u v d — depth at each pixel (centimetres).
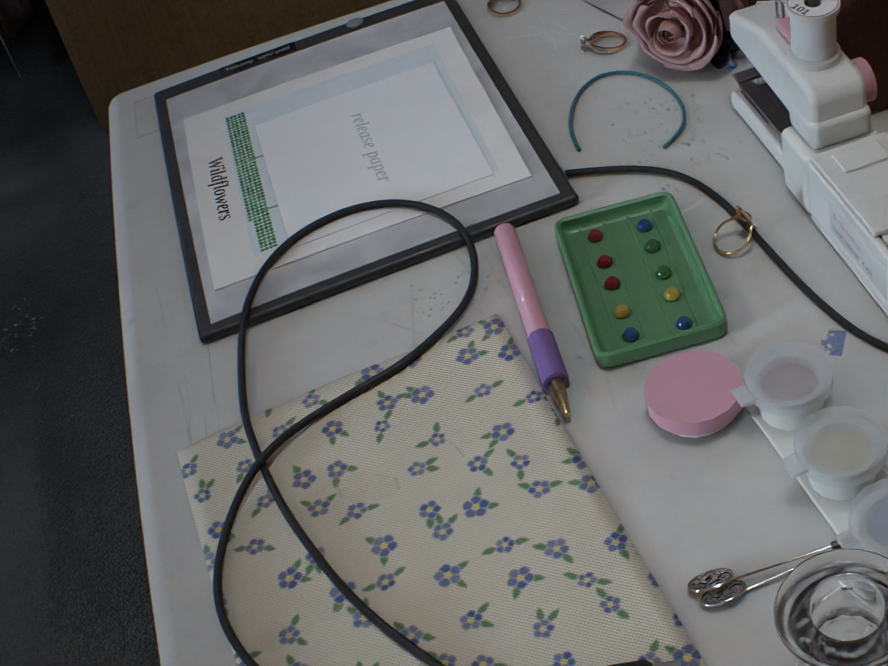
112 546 148.3
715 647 47.3
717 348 57.8
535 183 66.3
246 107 74.3
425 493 53.5
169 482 55.3
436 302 61.7
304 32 81.2
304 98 74.1
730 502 51.9
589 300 60.3
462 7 81.0
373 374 58.5
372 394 57.7
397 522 52.5
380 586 50.4
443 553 51.3
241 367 59.3
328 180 68.1
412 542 51.7
